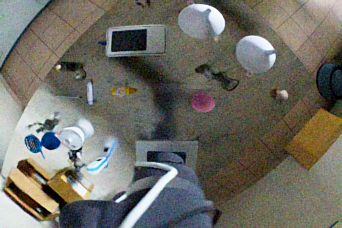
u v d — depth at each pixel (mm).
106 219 104
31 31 1356
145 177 173
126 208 121
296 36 1408
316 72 1494
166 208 122
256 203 1430
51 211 644
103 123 662
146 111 653
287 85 634
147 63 614
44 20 1337
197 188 169
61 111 650
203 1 558
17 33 1187
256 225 1171
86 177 723
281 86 635
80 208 110
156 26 558
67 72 614
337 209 639
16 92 1512
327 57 1448
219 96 643
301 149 1484
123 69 617
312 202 932
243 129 673
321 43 1411
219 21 542
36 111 649
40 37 1384
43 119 657
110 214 109
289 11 1339
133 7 562
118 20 573
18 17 993
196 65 617
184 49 603
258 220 1213
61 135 612
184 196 142
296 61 610
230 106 652
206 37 582
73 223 95
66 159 701
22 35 1351
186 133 674
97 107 648
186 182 167
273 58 575
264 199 1401
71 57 601
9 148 696
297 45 1432
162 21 578
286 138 1661
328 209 724
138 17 572
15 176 626
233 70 621
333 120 1343
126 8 562
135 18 573
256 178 1733
